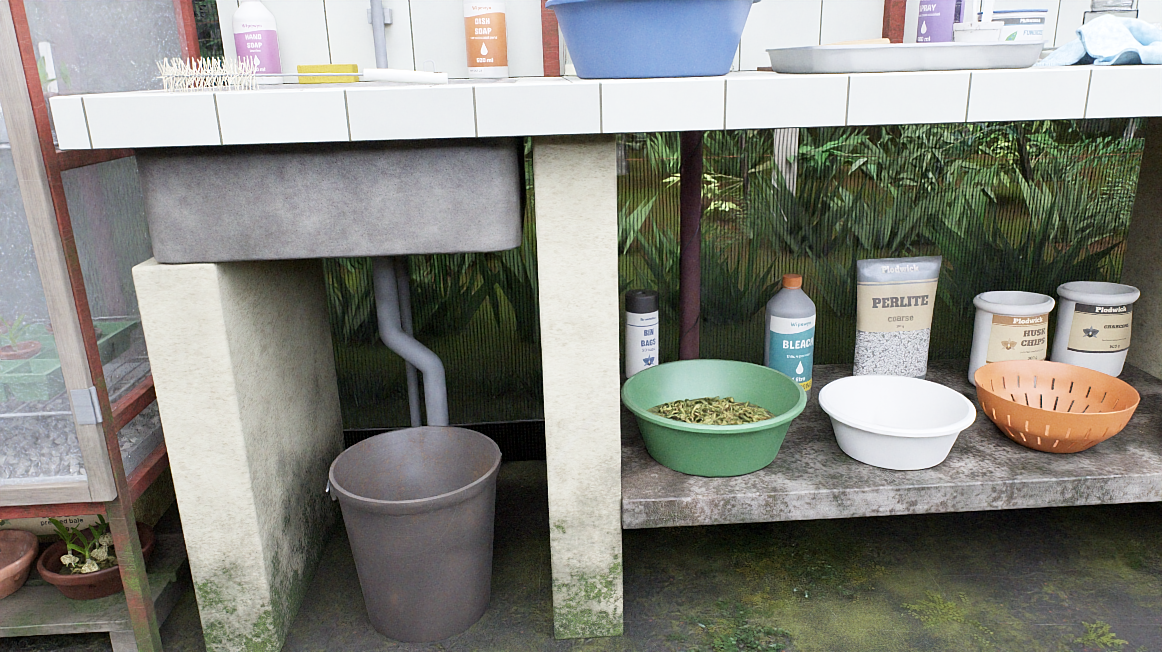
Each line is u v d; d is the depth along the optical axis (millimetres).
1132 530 1561
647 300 1552
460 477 1454
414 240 1104
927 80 1011
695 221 1706
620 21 1051
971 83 1015
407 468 1453
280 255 1100
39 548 1477
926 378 1659
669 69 1079
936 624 1315
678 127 1012
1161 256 1610
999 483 1253
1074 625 1307
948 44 1047
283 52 1507
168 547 1470
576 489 1227
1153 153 1620
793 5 1532
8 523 1474
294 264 1446
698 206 1699
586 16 1072
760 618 1342
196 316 1117
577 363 1168
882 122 1024
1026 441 1337
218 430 1168
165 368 1137
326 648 1301
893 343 1607
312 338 1536
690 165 1671
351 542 1293
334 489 1250
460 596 1302
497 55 1460
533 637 1313
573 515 1240
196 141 986
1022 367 1476
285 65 1514
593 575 1273
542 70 1542
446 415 1504
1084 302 1584
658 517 1238
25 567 1349
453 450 1449
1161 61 1059
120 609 1302
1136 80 1025
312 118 985
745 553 1520
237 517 1210
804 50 1082
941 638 1285
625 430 1460
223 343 1131
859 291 1594
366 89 979
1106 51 1149
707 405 1432
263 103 977
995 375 1468
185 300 1110
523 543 1572
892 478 1269
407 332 1627
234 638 1271
